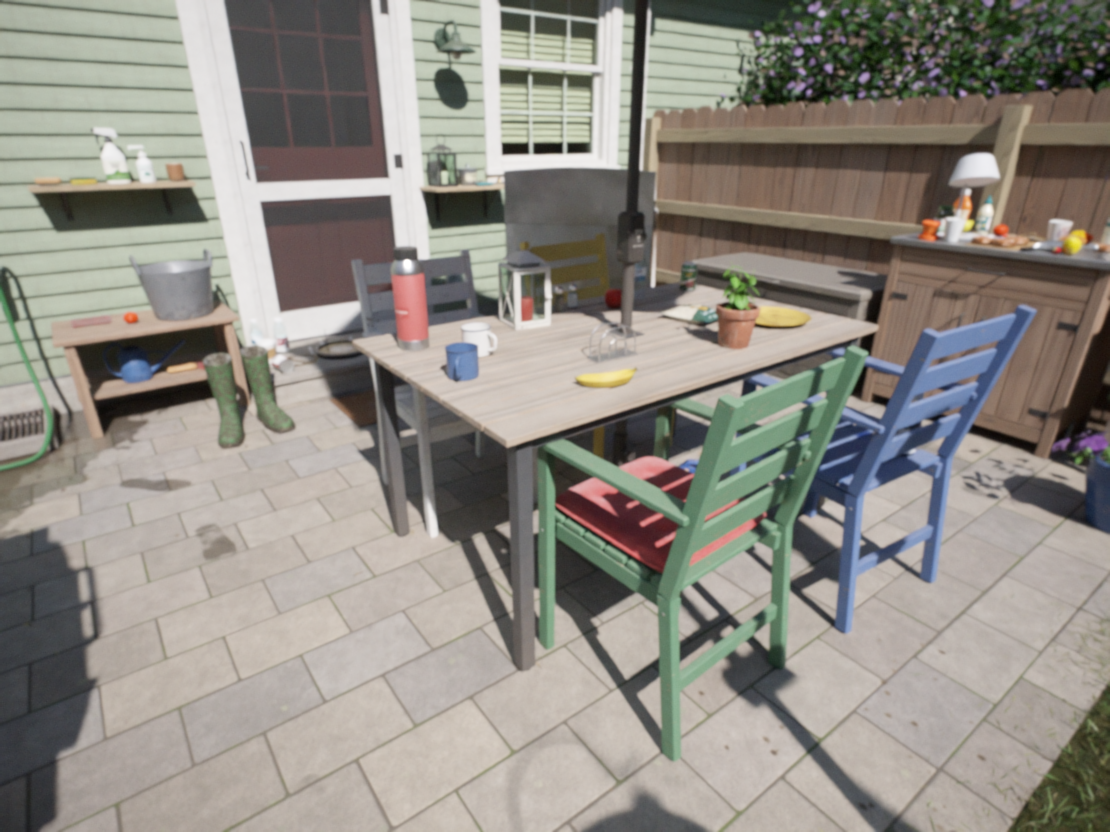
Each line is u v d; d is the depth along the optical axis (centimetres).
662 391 158.7
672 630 132.4
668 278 514.4
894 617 188.3
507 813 133.7
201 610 191.1
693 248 491.2
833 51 448.1
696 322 213.8
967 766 143.7
